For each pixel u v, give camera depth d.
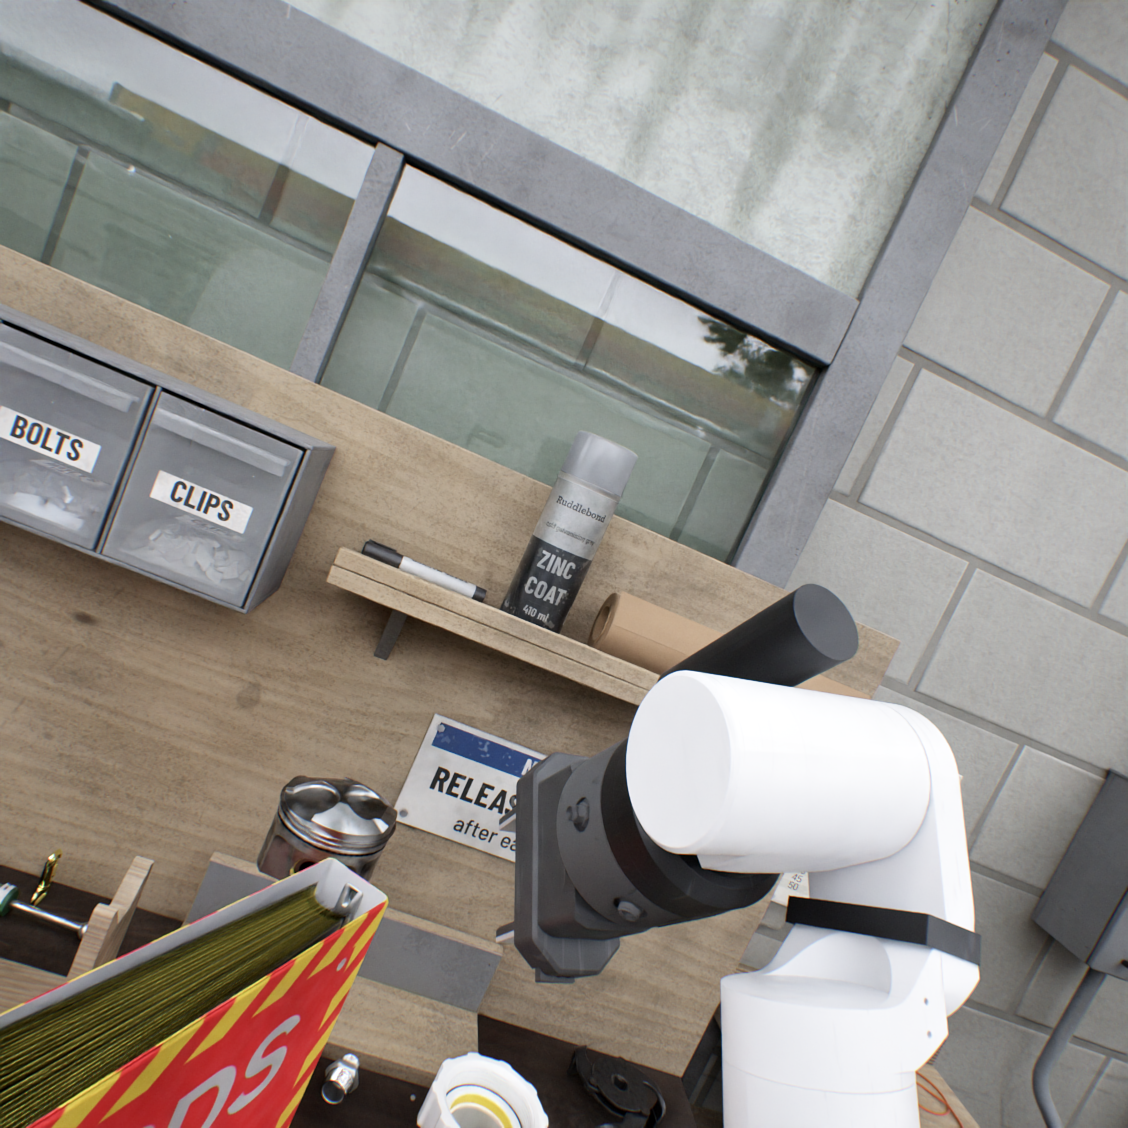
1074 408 1.032
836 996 0.273
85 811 0.820
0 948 0.723
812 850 0.283
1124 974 1.050
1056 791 1.126
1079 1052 1.210
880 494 1.022
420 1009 0.851
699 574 0.849
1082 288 1.005
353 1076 0.721
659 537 0.837
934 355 0.999
